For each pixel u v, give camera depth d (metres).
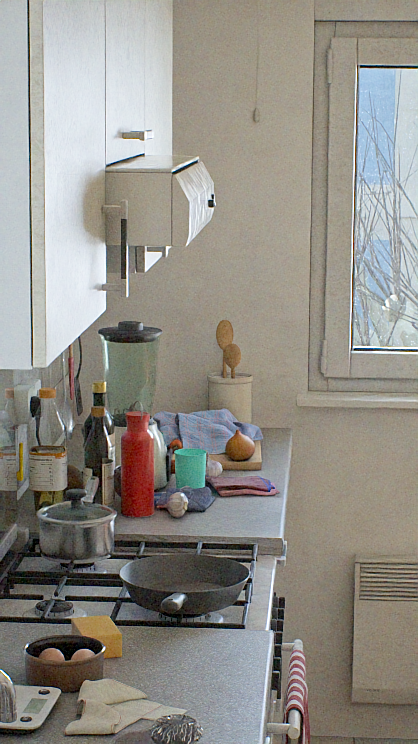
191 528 3.466
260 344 4.494
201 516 3.566
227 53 4.366
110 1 2.712
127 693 2.464
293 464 4.544
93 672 2.521
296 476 4.550
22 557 3.271
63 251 2.268
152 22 3.376
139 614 3.009
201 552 3.414
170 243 2.707
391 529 4.556
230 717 2.411
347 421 4.513
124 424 3.775
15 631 2.791
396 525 4.553
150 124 3.376
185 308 4.491
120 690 2.467
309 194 4.415
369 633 4.524
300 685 3.102
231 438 4.012
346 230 4.428
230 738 2.332
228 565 3.046
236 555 3.411
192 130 4.407
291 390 4.509
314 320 4.498
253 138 4.400
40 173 2.102
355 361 4.487
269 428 4.520
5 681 1.999
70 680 2.500
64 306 2.286
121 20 2.863
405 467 4.524
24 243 2.117
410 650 4.524
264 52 4.359
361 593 4.510
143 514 3.549
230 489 3.753
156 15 3.454
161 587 3.026
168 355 4.517
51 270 2.170
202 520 3.532
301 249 4.441
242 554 3.408
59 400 4.296
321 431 4.523
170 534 3.417
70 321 2.344
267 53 4.359
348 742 4.626
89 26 2.476
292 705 2.990
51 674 2.498
